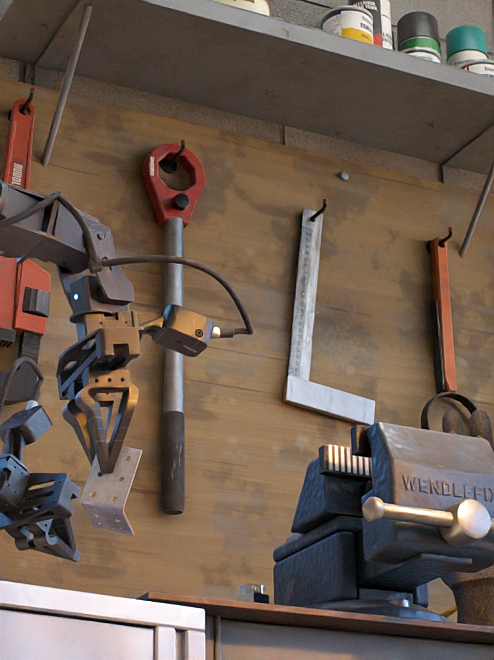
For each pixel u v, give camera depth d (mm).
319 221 2295
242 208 2254
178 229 2154
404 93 2284
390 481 1287
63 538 1804
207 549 2039
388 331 2293
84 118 2187
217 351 2151
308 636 1315
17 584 1040
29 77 2192
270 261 2243
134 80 2242
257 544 2074
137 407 2066
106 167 2175
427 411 2248
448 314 2326
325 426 2187
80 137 2173
